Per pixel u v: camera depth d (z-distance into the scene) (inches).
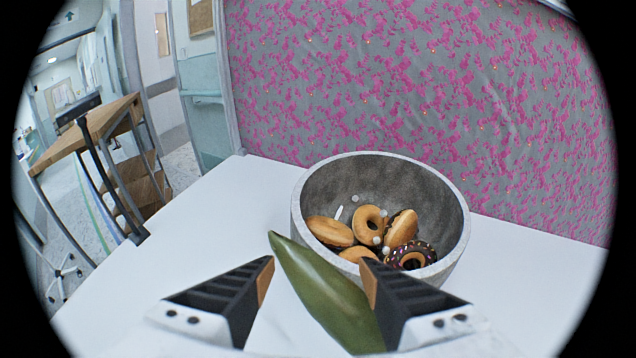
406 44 16.01
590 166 9.72
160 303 2.14
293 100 24.49
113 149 105.83
